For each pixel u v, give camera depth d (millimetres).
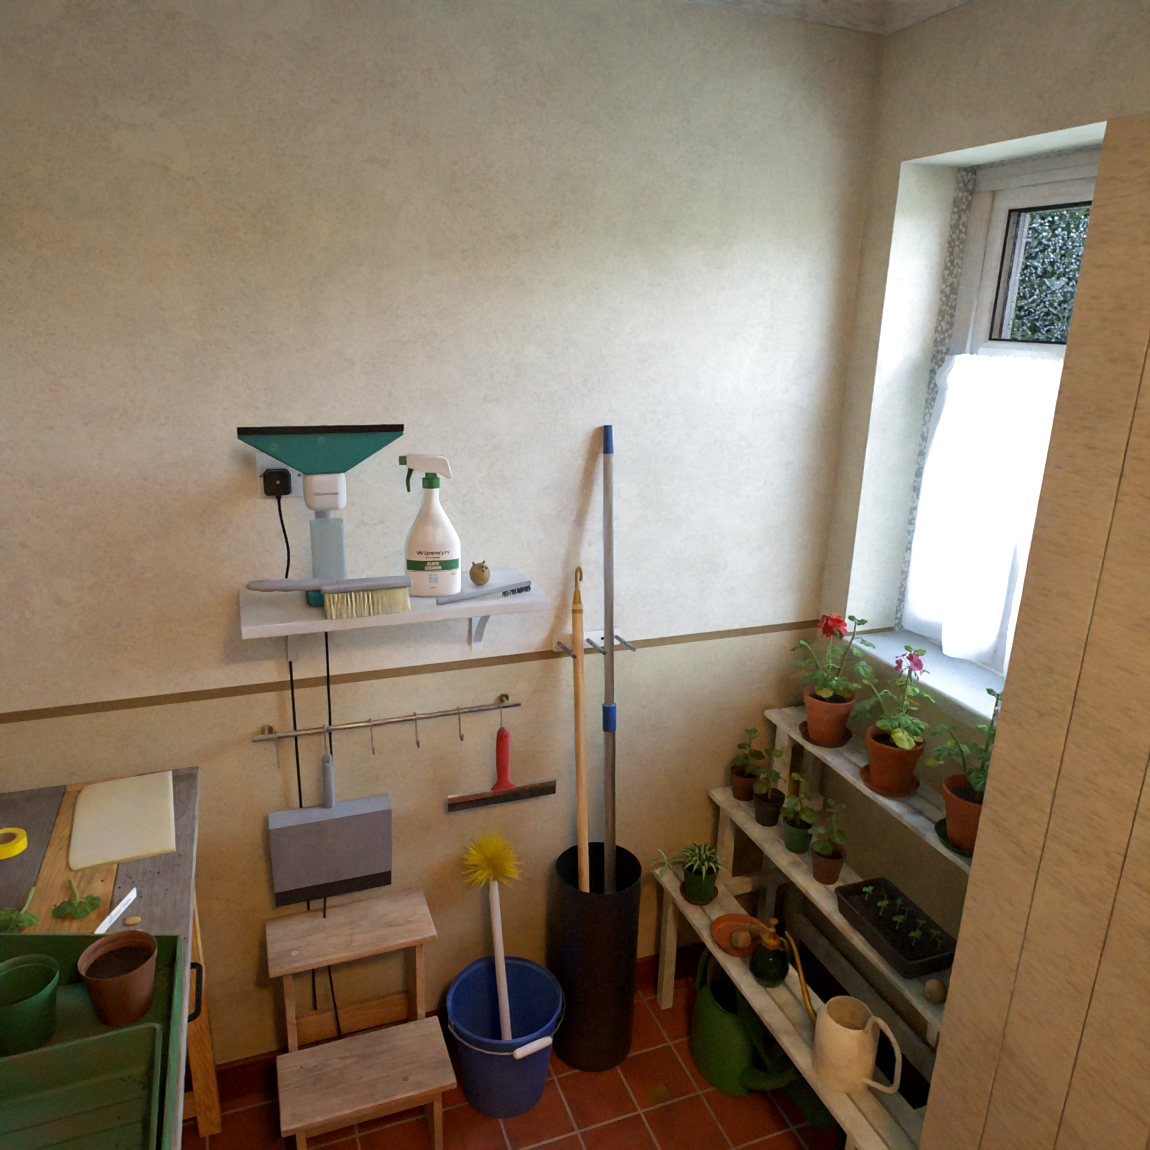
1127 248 924
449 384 1724
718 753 2226
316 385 1636
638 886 1998
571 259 1741
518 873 1986
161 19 1398
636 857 2070
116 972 1102
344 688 1821
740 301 1898
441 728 1927
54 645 1599
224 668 1721
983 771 1598
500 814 2044
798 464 2069
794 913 2350
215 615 1687
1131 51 1356
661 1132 1935
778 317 1942
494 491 1818
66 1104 993
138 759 1711
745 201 1838
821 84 1826
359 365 1654
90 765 1681
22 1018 1037
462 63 1572
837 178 1899
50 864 1420
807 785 2245
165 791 1630
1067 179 1698
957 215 1916
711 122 1765
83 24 1365
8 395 1466
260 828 1841
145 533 1602
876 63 1857
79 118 1396
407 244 1624
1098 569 985
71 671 1622
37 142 1385
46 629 1587
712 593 2083
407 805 1950
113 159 1427
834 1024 1589
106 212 1444
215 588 1673
